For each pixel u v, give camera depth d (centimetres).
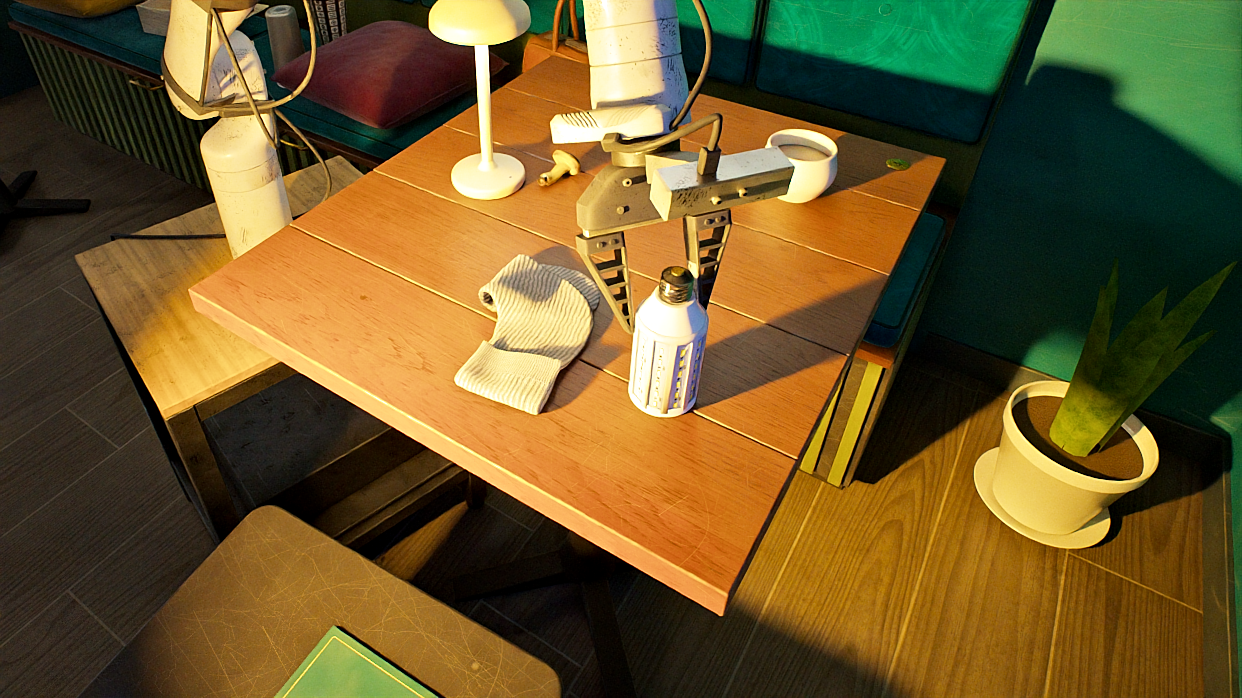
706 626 127.7
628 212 61.0
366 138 166.7
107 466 155.5
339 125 170.2
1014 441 132.9
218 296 81.0
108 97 228.8
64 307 194.2
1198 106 123.5
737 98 165.5
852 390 129.5
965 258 157.8
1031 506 135.9
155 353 98.6
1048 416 138.0
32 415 166.4
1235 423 144.4
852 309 77.5
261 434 129.5
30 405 168.7
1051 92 134.1
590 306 77.5
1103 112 131.2
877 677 120.7
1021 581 132.5
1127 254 140.1
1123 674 120.5
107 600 133.2
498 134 106.8
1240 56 117.7
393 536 142.1
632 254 85.2
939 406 163.4
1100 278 144.8
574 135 56.7
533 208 92.6
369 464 131.0
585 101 114.0
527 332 75.2
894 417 161.4
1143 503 144.0
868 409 129.6
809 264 83.2
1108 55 126.8
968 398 164.9
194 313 104.5
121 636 128.2
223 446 127.6
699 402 68.4
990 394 165.7
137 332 101.7
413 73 165.0
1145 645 123.9
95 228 221.0
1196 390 145.3
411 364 72.8
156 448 158.9
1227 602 121.7
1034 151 140.3
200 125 206.0
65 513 147.0
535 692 77.0
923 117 139.4
